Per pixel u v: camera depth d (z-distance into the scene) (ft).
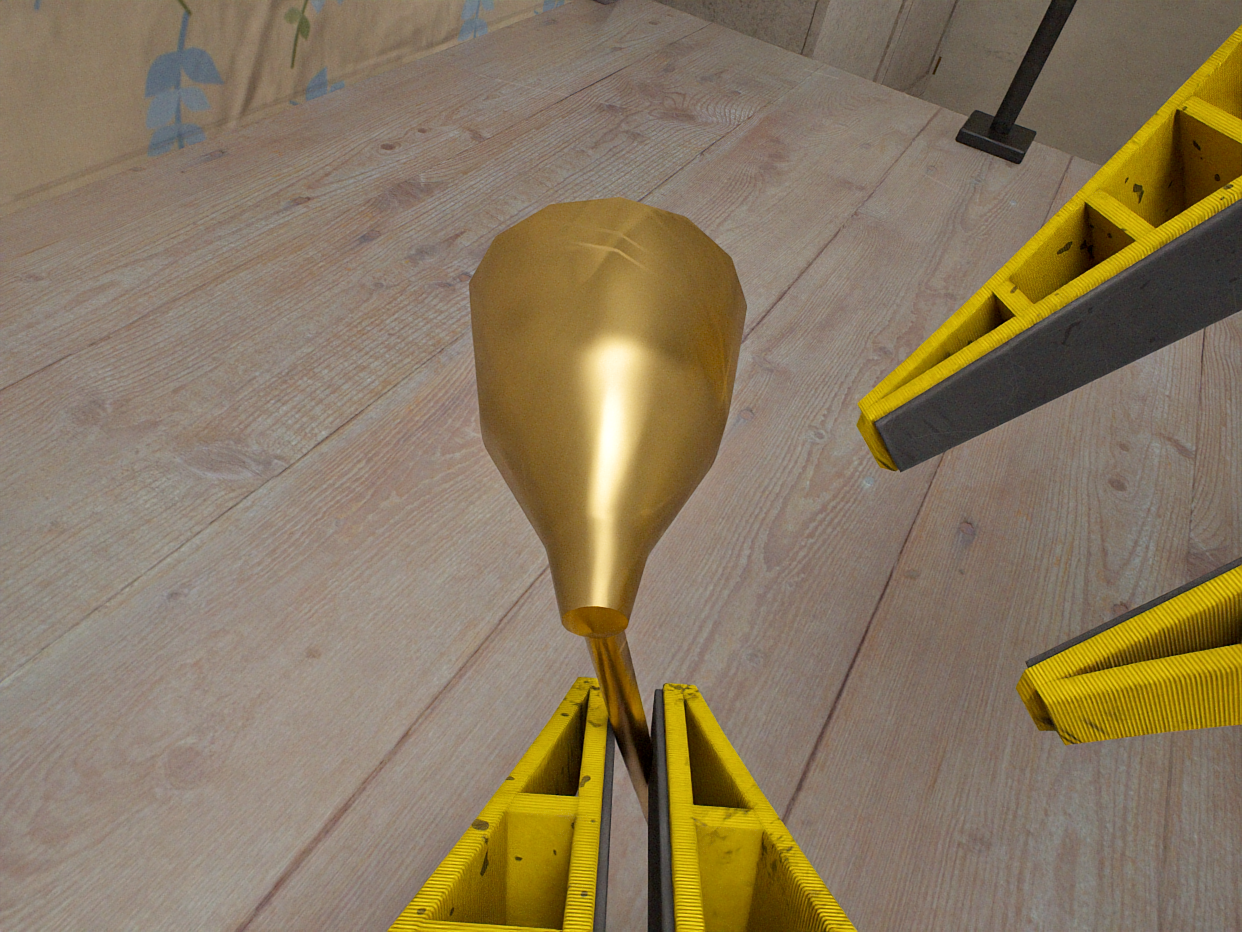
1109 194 0.367
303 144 1.811
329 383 1.315
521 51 2.358
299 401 1.277
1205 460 1.540
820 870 0.913
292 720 0.935
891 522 1.300
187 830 0.841
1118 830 1.002
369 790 0.896
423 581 1.089
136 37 1.532
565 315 0.255
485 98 2.111
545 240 0.272
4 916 0.766
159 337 1.326
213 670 0.960
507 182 1.837
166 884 0.805
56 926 0.768
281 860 0.835
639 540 0.244
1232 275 0.345
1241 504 1.468
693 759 0.316
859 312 1.700
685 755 0.289
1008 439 1.490
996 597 1.227
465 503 1.191
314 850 0.846
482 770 0.930
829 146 2.243
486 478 1.230
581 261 0.265
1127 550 1.341
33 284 1.365
